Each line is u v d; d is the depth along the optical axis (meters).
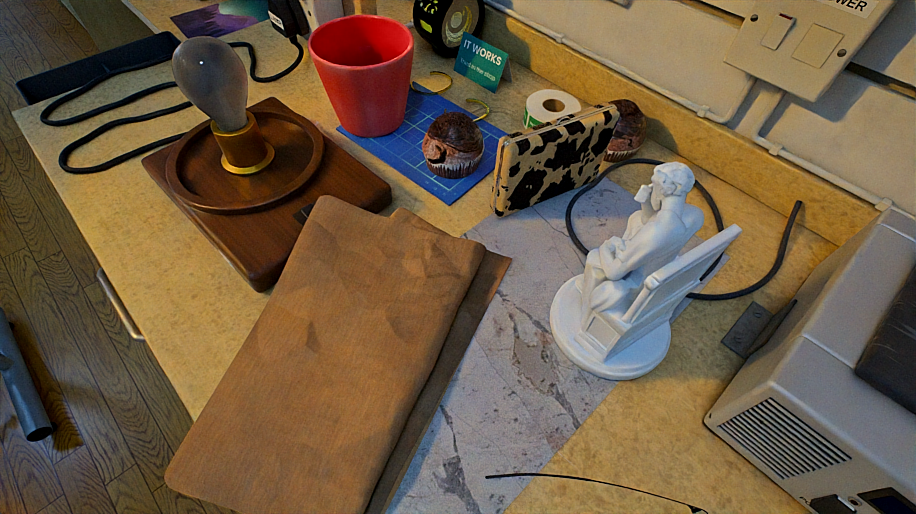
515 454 0.325
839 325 0.291
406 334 0.354
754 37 0.388
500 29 0.610
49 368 1.243
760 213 0.469
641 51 0.499
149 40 0.668
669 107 0.494
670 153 0.520
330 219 0.403
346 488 0.294
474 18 0.607
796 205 0.445
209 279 0.407
